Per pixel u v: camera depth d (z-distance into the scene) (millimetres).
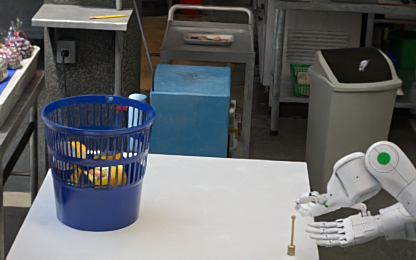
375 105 4833
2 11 6613
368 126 4874
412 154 5588
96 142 3022
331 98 4788
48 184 3148
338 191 2459
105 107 4238
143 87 6488
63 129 2739
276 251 2786
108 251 2747
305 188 3198
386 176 2375
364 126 4866
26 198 4850
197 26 5056
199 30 4993
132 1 4118
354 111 4814
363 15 6320
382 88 4790
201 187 3173
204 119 3811
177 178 3232
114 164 2776
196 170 3300
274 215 3002
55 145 2867
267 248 2801
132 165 2998
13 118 3905
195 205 3046
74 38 4149
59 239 2802
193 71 4035
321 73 4847
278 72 5653
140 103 2953
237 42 4815
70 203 2838
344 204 2467
